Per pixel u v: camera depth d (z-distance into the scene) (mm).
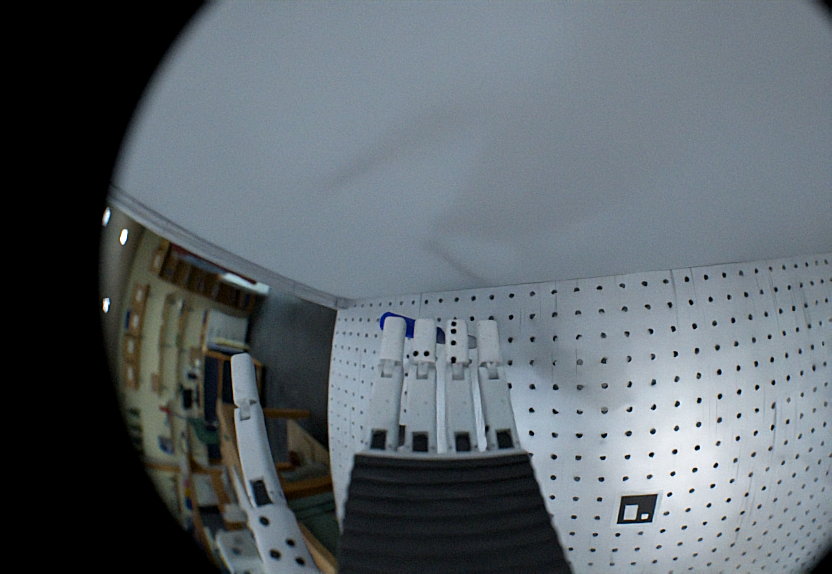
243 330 2318
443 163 109
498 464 78
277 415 1042
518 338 262
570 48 55
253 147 69
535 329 259
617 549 137
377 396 101
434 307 313
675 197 122
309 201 123
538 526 54
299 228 153
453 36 50
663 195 122
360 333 348
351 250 197
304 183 106
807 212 97
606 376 218
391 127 84
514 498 64
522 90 72
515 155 105
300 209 130
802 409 114
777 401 135
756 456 123
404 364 299
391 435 88
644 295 231
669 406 185
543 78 67
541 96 74
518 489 67
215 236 139
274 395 1623
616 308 237
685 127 76
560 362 238
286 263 224
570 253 203
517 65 62
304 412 1275
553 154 103
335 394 329
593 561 138
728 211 124
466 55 58
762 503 92
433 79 66
